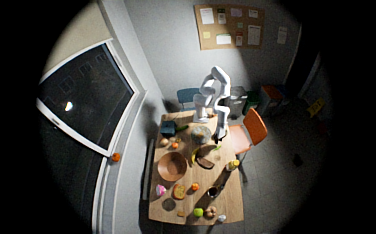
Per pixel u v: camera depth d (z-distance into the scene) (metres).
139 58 1.069
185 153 0.874
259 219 0.645
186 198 0.613
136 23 0.816
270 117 1.636
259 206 0.779
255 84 1.570
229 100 1.505
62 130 0.295
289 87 2.041
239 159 1.332
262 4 0.490
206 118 1.069
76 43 0.279
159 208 0.575
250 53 1.123
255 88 1.645
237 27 0.849
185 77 1.549
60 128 0.273
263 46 0.982
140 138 0.996
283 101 1.239
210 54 1.222
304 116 1.346
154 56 1.238
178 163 0.818
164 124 1.031
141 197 0.742
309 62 1.710
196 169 0.759
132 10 0.659
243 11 0.652
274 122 1.541
